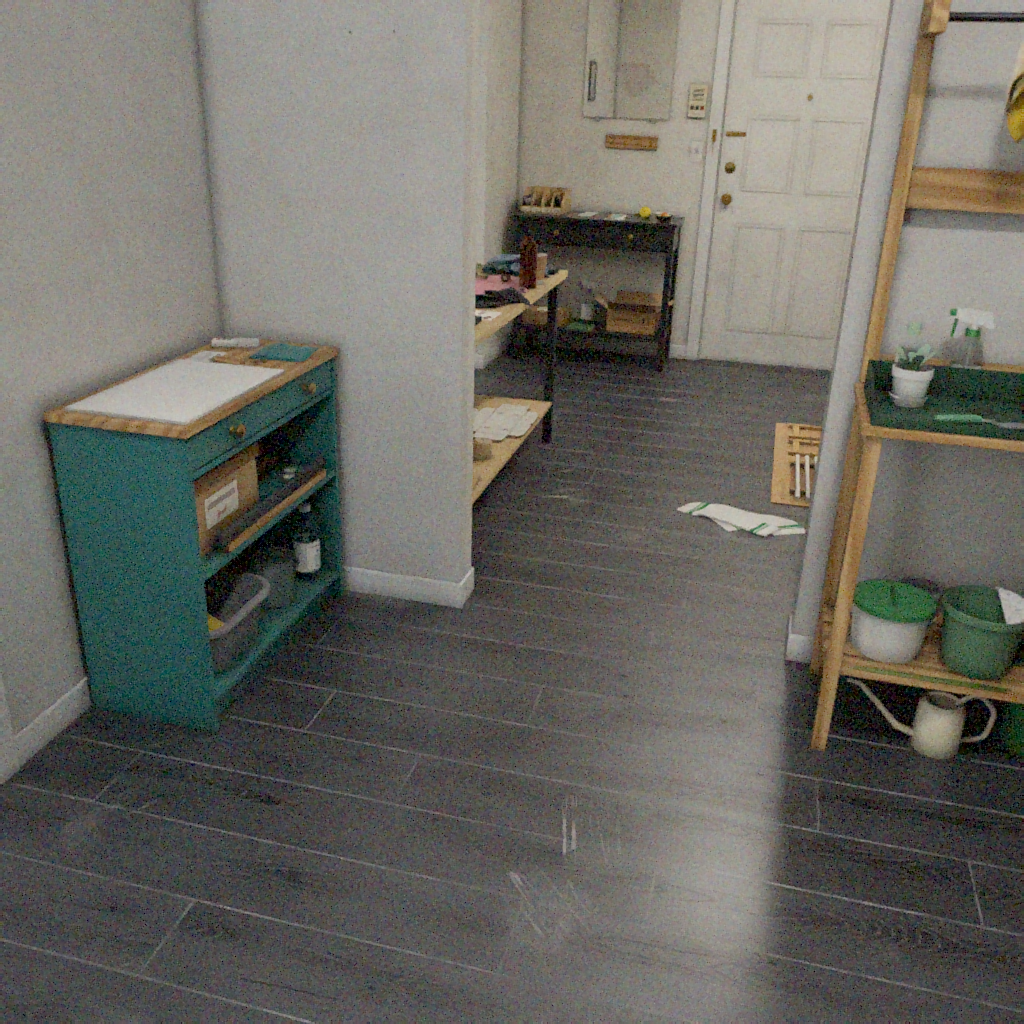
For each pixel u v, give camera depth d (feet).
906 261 7.884
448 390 9.336
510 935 6.263
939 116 7.453
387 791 7.503
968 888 6.747
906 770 7.917
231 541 8.049
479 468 12.063
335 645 9.430
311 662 9.141
